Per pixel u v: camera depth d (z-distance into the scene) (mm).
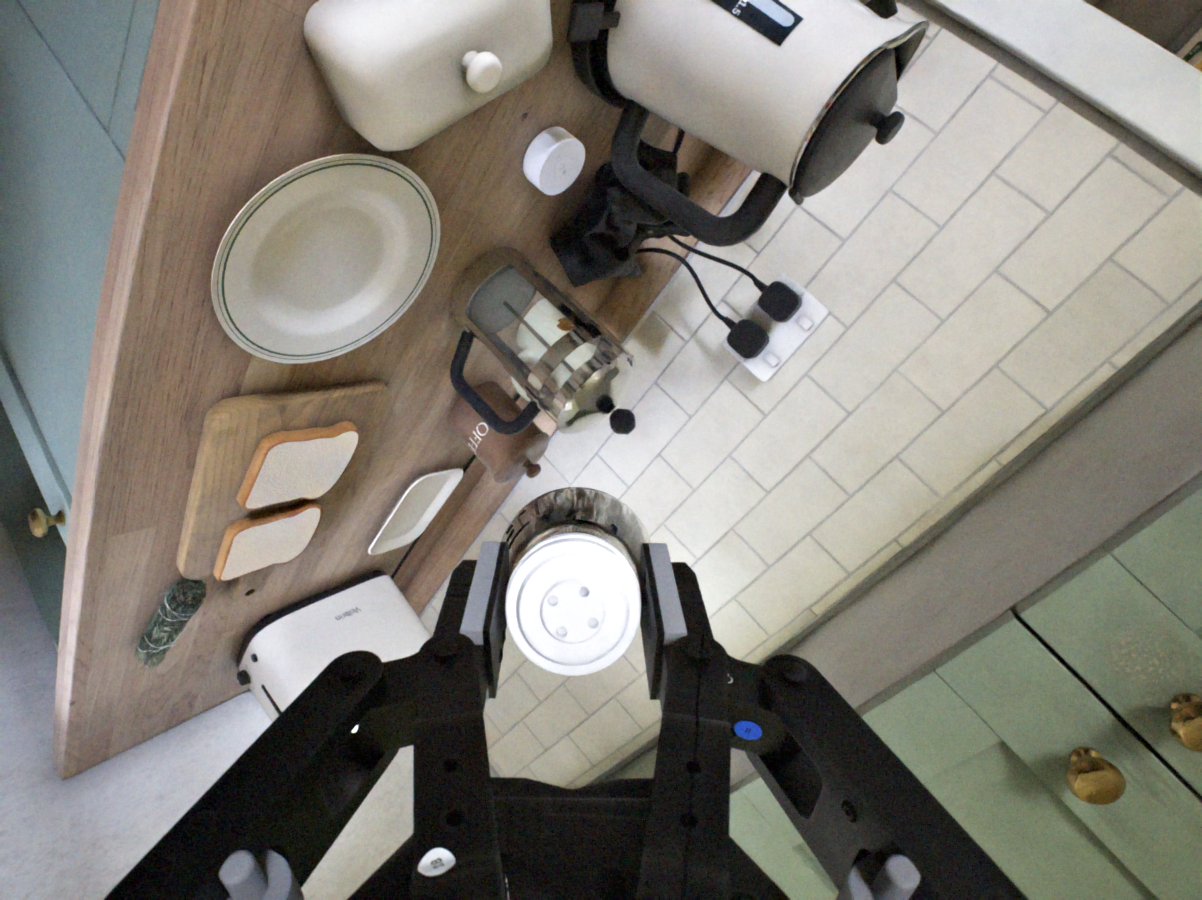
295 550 672
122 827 742
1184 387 421
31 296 588
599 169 582
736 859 80
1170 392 436
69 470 599
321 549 786
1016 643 371
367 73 293
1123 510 359
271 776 89
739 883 77
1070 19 507
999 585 425
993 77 556
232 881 74
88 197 444
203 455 474
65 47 435
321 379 532
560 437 922
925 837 81
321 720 99
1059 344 567
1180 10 1604
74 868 681
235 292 378
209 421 455
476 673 111
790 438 735
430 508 934
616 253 658
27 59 487
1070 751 361
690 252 760
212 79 285
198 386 433
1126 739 343
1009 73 548
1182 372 445
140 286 341
